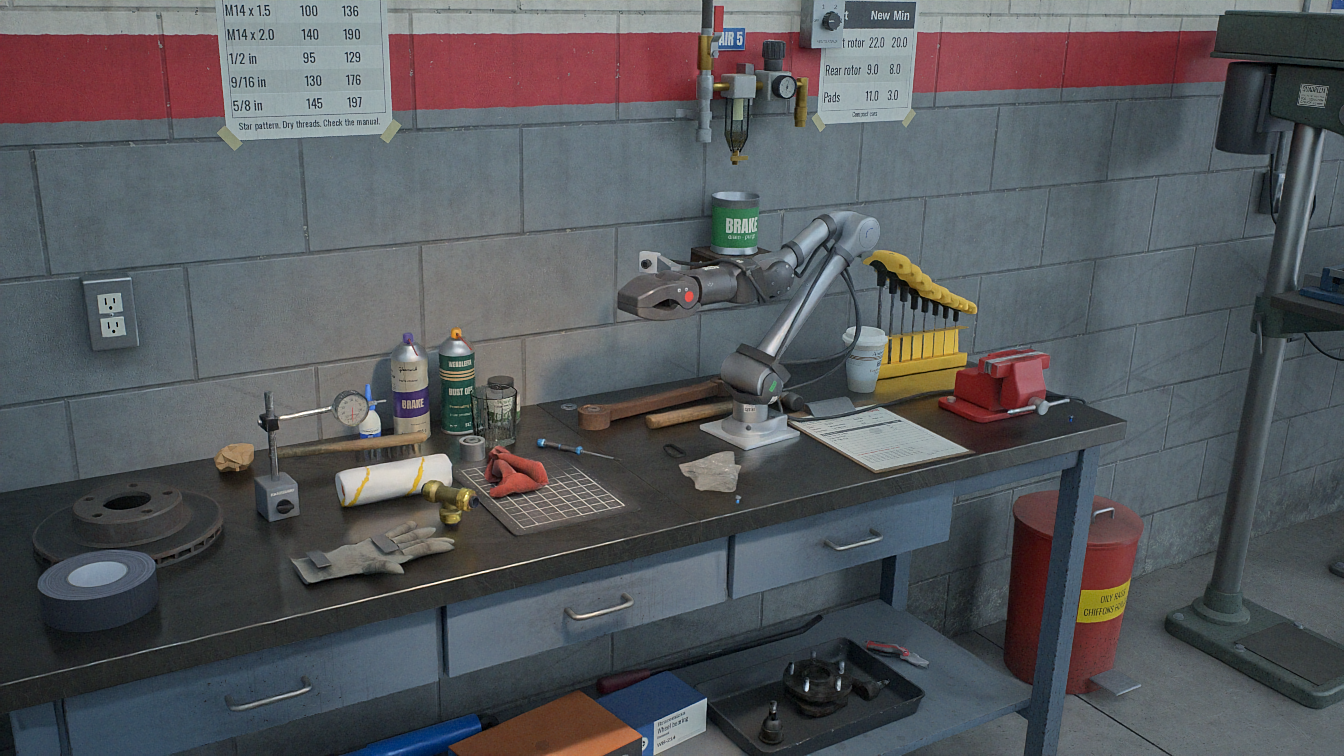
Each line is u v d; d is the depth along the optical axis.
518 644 1.851
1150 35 3.066
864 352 2.508
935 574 3.228
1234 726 2.969
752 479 2.099
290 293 2.139
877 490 2.120
